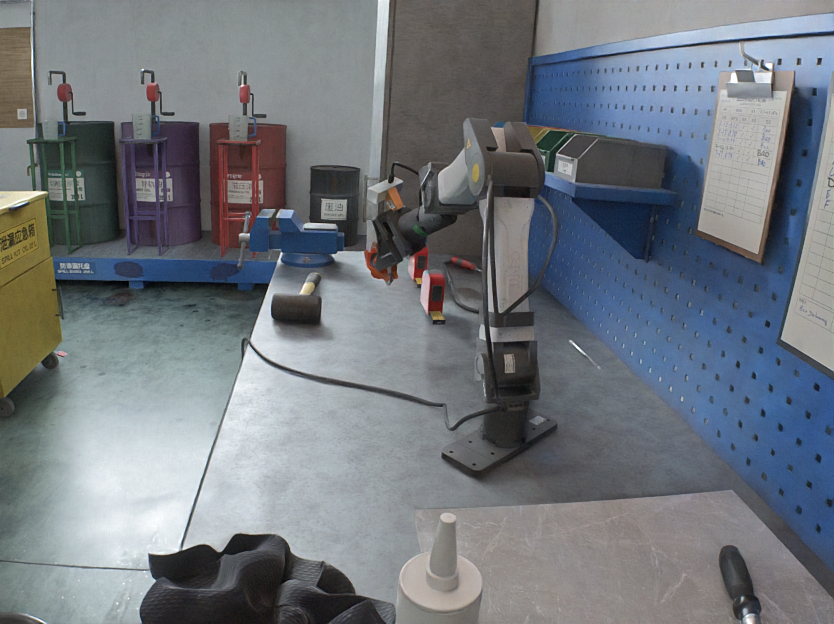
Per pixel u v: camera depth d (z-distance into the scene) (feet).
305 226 5.494
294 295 4.079
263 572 1.709
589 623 1.769
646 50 3.488
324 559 1.998
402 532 2.164
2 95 13.913
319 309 4.096
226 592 1.605
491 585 1.918
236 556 1.735
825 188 2.017
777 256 2.405
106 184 13.785
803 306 2.140
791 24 2.210
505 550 2.087
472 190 2.714
